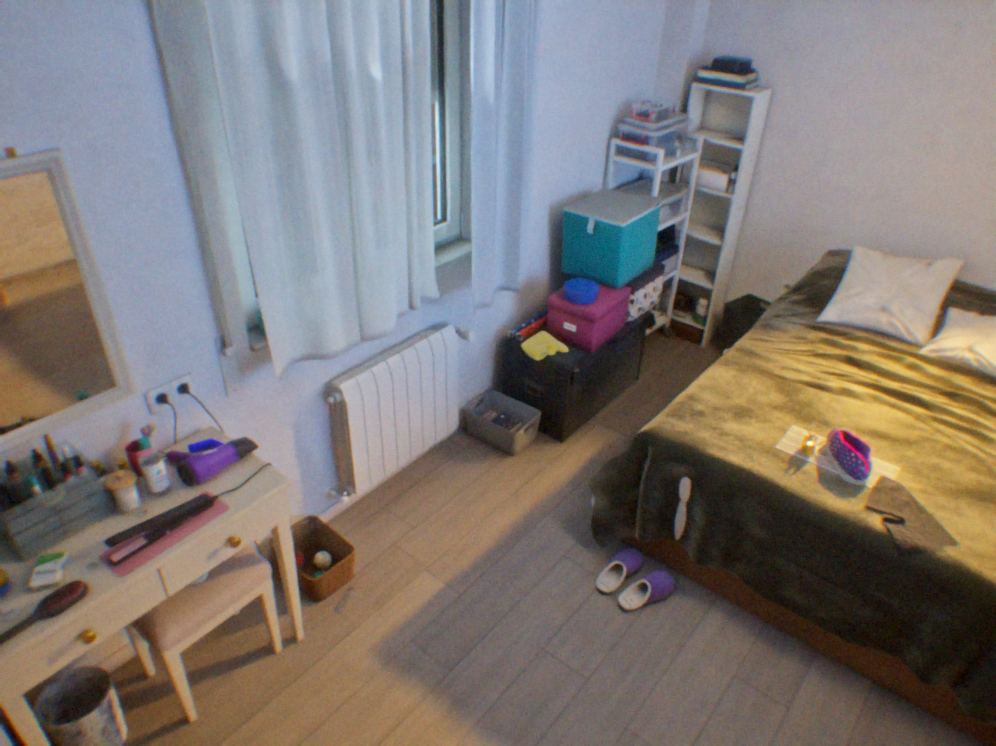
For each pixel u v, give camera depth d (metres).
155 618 2.131
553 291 3.908
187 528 2.008
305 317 2.421
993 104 3.199
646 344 4.432
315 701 2.405
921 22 3.239
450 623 2.678
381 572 2.871
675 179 4.218
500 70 2.574
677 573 2.912
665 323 4.469
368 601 2.751
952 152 3.368
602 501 2.894
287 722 2.342
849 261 3.573
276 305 2.328
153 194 1.987
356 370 2.827
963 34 3.164
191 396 2.314
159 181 1.987
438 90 2.869
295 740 2.293
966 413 2.865
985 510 2.404
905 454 2.639
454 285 3.198
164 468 2.095
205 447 2.290
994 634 2.166
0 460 1.928
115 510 2.062
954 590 2.184
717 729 2.365
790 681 2.521
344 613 2.702
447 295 3.185
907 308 3.326
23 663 1.720
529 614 2.722
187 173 2.041
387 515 3.137
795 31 3.567
